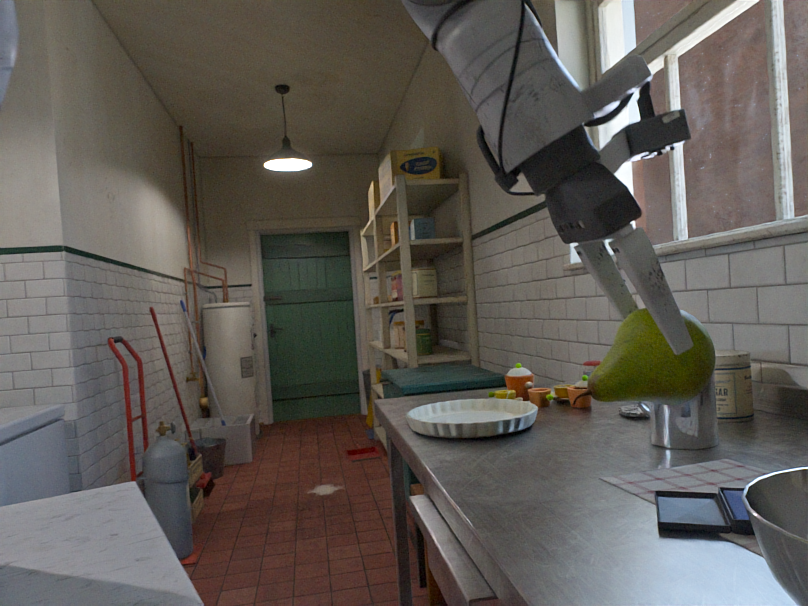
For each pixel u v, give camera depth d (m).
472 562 0.710
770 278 1.179
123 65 3.675
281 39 3.732
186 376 4.871
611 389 0.439
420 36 3.819
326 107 5.021
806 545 0.376
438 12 0.457
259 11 3.372
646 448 0.984
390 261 4.178
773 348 1.184
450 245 3.384
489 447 1.062
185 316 4.848
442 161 3.452
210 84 4.366
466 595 0.631
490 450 1.040
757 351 1.226
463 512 0.740
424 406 1.345
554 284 2.200
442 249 3.594
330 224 6.488
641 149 0.423
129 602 0.481
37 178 2.531
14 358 2.519
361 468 4.371
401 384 2.449
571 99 0.411
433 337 4.222
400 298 3.745
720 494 0.696
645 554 0.587
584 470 0.883
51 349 2.544
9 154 2.511
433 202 3.775
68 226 2.624
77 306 2.655
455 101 3.366
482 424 1.118
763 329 1.206
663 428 0.980
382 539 2.991
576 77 2.054
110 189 3.248
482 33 0.408
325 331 6.591
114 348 2.778
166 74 4.139
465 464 0.960
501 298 2.808
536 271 2.361
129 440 2.776
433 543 0.790
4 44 0.470
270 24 3.531
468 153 3.185
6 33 0.467
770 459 0.876
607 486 0.803
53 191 2.543
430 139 4.051
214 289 6.301
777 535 0.400
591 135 2.066
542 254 2.290
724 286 1.311
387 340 4.164
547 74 0.409
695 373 0.422
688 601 0.494
